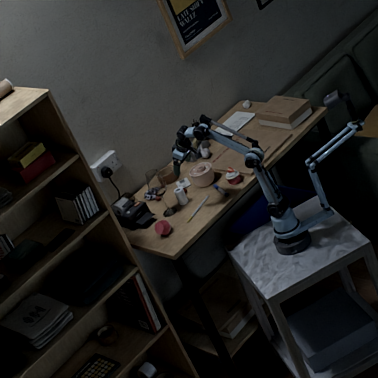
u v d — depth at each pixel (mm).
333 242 3728
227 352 4105
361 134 4737
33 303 3893
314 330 4024
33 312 3831
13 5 3791
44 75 3940
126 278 3920
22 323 3789
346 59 4968
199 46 4513
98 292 3848
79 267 3922
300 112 4279
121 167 4302
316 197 4057
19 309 3904
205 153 4339
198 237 3848
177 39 4407
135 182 4373
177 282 4653
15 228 3908
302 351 3950
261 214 4819
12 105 3530
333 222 3846
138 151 4361
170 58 4424
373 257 3678
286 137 4203
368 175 4520
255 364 4365
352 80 4974
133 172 4356
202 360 4541
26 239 3750
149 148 4406
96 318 4282
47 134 3741
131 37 4241
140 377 4416
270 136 4272
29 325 3756
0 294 3562
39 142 3642
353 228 3755
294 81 5074
